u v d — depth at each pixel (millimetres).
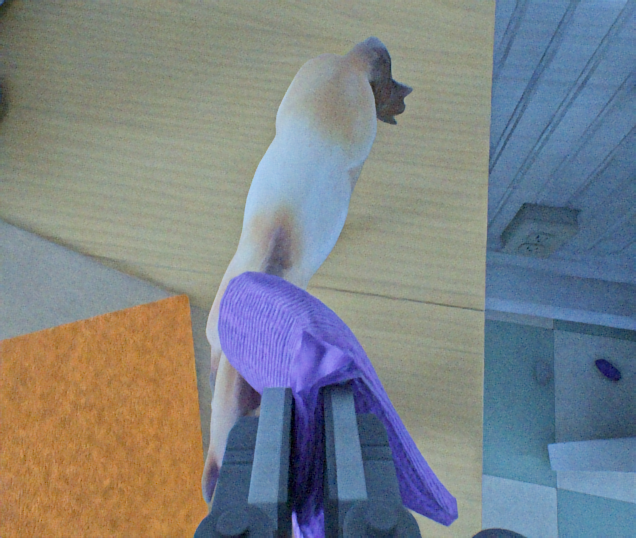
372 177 400
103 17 427
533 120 615
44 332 371
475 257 387
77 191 399
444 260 387
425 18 427
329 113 270
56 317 376
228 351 169
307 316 138
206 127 409
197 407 360
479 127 408
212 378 311
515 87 570
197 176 401
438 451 361
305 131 268
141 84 416
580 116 600
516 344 1129
